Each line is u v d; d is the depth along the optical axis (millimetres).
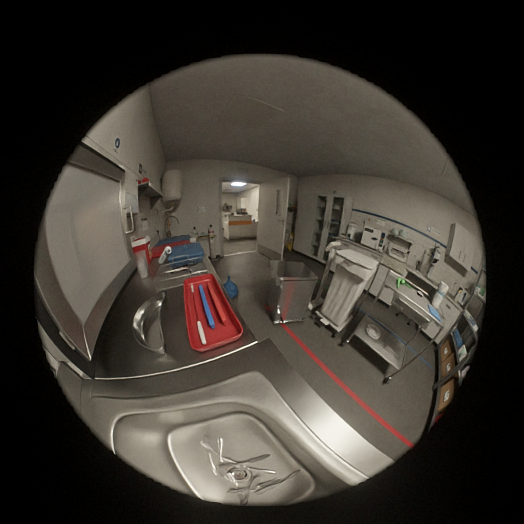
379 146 500
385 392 487
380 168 991
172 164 1550
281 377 211
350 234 2284
